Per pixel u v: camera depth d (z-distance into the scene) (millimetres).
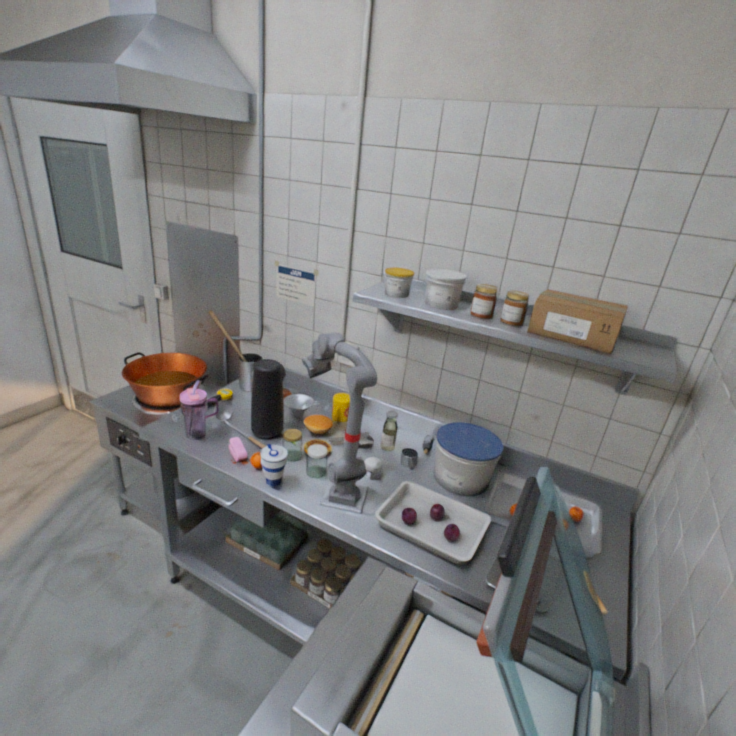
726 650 728
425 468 1765
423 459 1817
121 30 1561
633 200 1345
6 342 3081
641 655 1109
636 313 1439
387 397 2015
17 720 1664
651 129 1275
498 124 1451
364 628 853
